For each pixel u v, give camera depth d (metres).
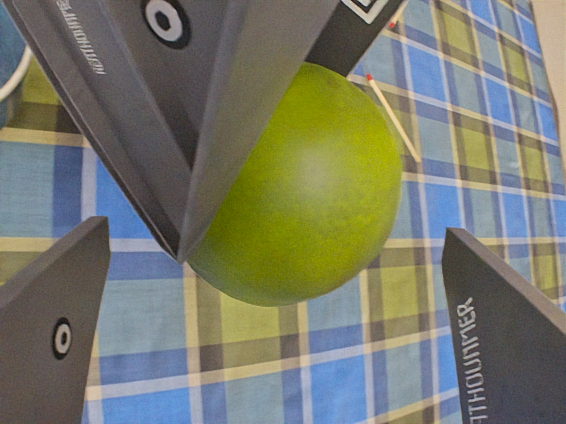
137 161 0.084
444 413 0.387
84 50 0.065
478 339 0.083
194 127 0.063
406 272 0.382
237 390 0.279
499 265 0.081
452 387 0.398
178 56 0.053
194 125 0.063
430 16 0.467
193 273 0.275
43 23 0.064
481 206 0.464
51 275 0.073
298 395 0.304
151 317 0.256
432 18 0.469
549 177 0.578
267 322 0.299
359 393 0.334
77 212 0.241
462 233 0.099
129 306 0.250
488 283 0.081
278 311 0.305
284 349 0.303
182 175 0.077
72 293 0.081
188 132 0.062
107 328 0.241
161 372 0.254
